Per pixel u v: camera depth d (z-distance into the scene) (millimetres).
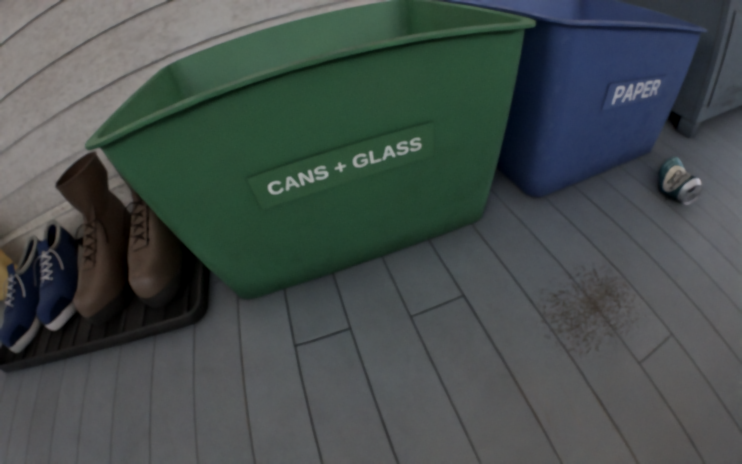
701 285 334
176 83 517
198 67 530
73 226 694
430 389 345
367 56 274
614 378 294
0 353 412
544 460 254
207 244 373
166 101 454
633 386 278
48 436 310
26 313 452
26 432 308
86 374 403
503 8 370
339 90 291
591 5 601
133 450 310
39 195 616
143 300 454
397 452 296
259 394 369
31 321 459
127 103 328
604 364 311
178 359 418
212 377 392
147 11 484
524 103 447
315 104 294
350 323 430
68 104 523
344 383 368
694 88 531
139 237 478
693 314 310
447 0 486
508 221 516
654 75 400
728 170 489
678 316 317
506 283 431
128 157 261
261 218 373
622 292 373
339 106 304
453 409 322
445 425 310
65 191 454
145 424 340
